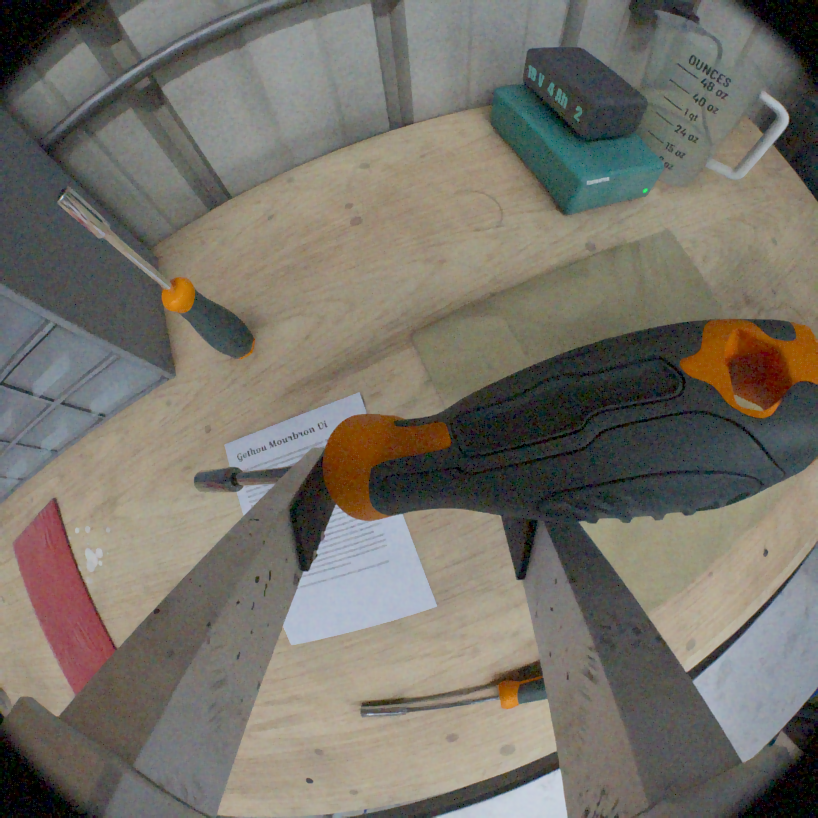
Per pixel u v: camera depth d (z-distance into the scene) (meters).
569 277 0.317
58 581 0.283
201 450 0.308
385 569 0.279
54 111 0.149
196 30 0.161
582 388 0.058
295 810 0.228
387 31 0.256
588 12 0.245
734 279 0.311
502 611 0.268
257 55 0.220
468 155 0.355
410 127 0.370
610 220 0.330
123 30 0.129
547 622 0.062
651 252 0.320
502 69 0.326
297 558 0.083
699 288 0.308
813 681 0.245
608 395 0.055
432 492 0.078
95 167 0.230
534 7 0.240
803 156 0.388
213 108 0.252
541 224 0.332
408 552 0.280
